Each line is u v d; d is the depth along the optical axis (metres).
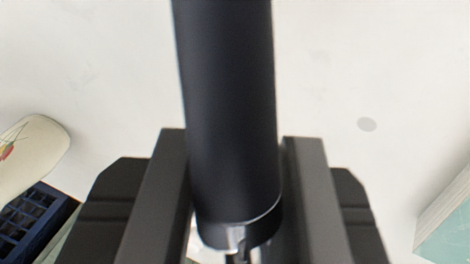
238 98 0.060
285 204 0.075
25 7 0.319
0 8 0.324
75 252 0.058
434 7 0.260
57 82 0.354
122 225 0.064
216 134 0.061
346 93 0.305
